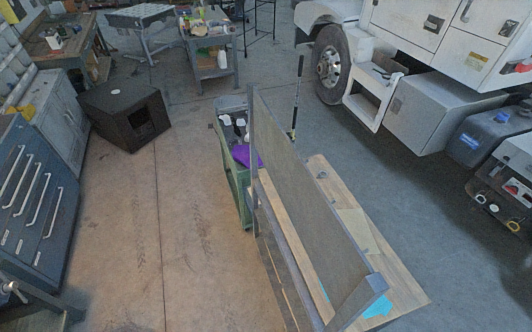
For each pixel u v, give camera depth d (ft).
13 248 5.105
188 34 11.423
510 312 6.127
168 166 9.554
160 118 10.496
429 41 7.127
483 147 6.229
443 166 9.555
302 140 10.617
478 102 6.699
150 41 18.518
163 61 16.101
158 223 7.827
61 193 6.937
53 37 9.584
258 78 14.464
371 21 8.963
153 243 7.358
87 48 11.150
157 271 6.789
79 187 8.255
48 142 7.478
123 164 9.627
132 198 8.499
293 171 2.967
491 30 5.742
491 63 5.879
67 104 9.183
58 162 7.407
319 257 2.804
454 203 8.361
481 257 7.077
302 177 2.738
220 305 6.209
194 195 8.593
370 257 4.064
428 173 9.304
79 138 9.463
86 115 10.001
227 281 6.612
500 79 6.086
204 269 6.832
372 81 8.689
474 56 6.170
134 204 8.327
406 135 7.949
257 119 4.006
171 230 7.658
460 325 5.931
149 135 10.435
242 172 5.492
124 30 14.923
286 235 4.341
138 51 17.226
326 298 3.631
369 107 9.614
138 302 6.252
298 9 12.418
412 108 7.505
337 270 2.424
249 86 3.814
